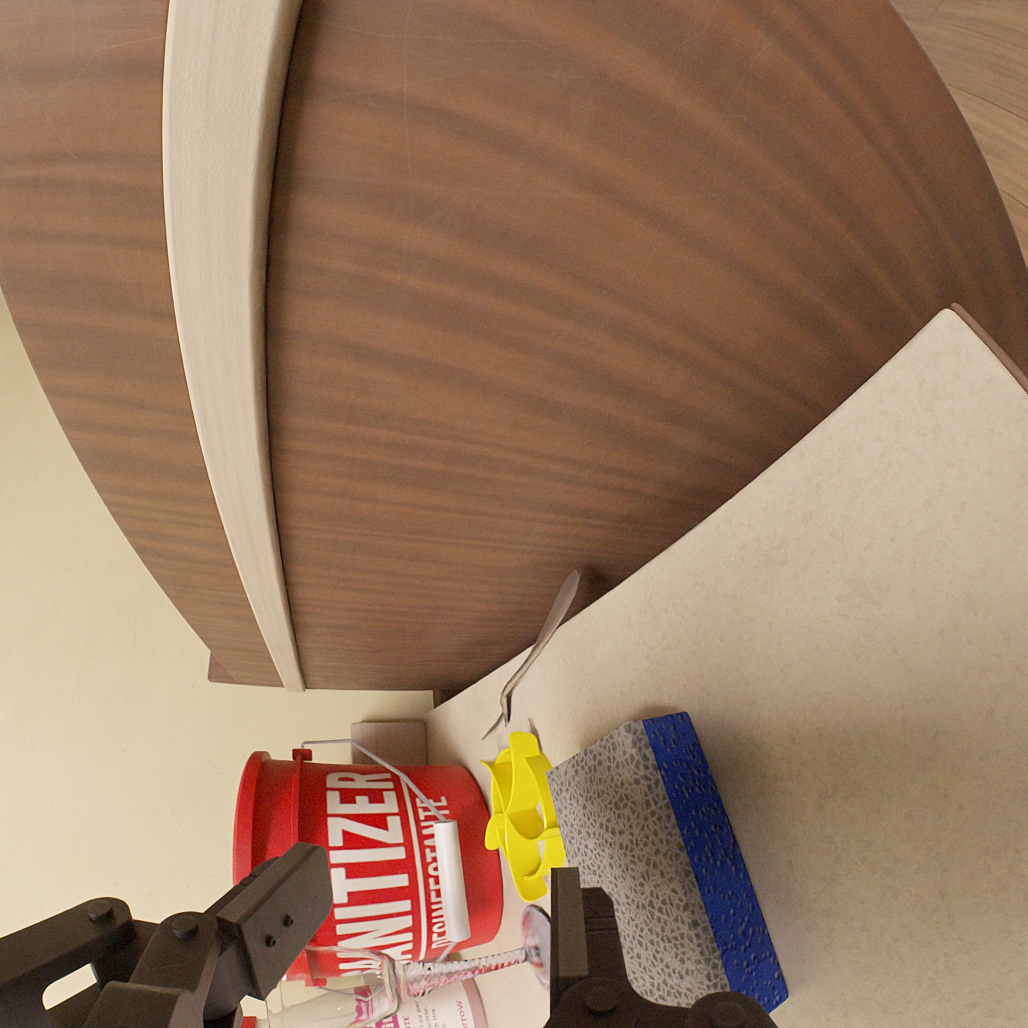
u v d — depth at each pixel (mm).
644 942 108
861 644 98
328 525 196
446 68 62
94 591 456
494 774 268
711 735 142
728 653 142
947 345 79
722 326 127
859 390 105
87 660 409
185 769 407
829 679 105
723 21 54
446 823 272
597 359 135
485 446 165
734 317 124
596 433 167
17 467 464
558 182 86
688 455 186
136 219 71
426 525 208
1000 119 395
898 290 113
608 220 96
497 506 202
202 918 51
